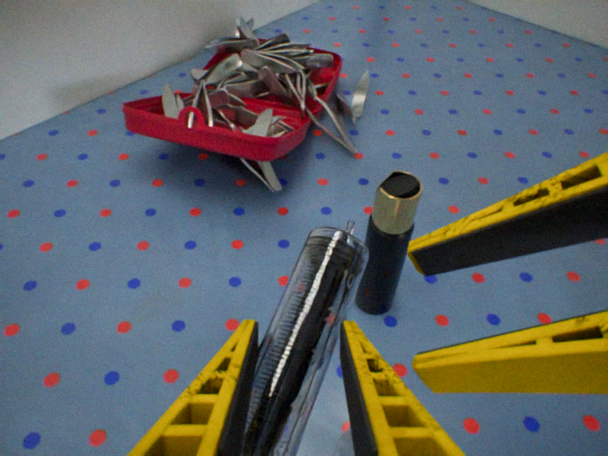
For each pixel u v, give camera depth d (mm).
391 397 114
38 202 484
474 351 125
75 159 529
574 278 438
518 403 358
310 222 476
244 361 136
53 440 332
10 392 354
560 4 744
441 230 160
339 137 569
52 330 388
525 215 145
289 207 489
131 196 493
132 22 592
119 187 501
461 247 157
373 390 117
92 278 423
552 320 408
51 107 571
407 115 603
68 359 372
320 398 356
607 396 364
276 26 755
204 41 687
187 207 485
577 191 139
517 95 641
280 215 481
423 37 744
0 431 335
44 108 565
